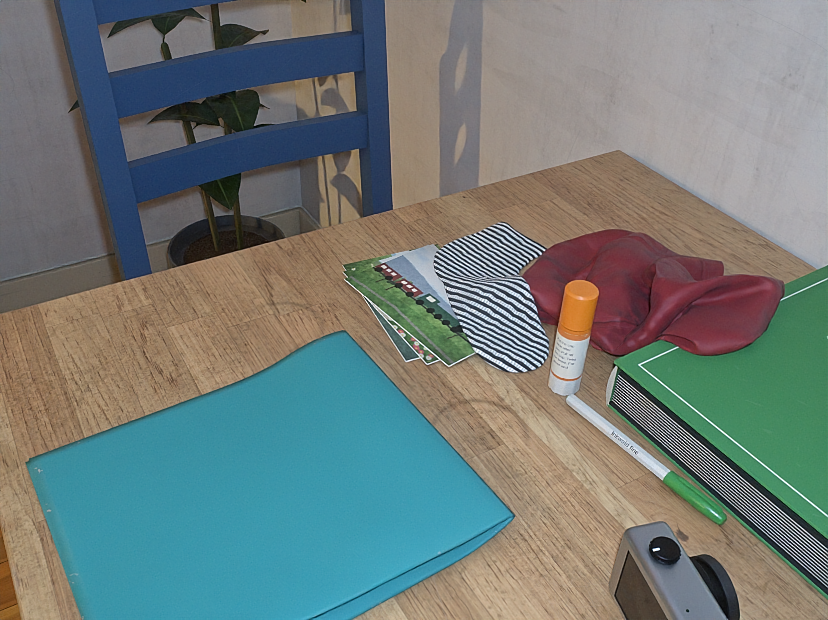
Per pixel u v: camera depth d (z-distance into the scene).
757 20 0.820
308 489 0.558
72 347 0.683
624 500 0.572
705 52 0.886
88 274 1.930
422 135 1.482
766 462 0.544
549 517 0.558
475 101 1.301
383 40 1.113
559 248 0.798
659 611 0.449
